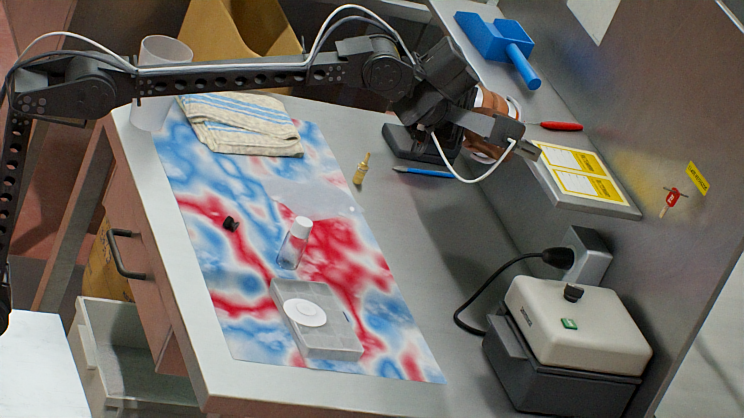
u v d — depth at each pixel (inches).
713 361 147.21
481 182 143.89
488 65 135.57
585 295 122.83
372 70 105.62
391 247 131.47
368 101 174.81
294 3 166.90
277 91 146.97
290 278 123.30
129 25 163.52
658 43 125.73
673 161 122.26
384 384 117.11
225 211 127.38
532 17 140.77
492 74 134.50
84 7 161.01
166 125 134.32
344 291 124.36
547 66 137.84
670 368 119.31
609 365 119.53
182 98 136.53
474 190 143.12
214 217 126.23
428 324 124.80
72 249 144.52
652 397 120.53
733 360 148.49
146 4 162.86
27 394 116.19
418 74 106.18
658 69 125.28
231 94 138.92
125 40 164.22
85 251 180.74
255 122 136.87
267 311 119.13
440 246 134.08
